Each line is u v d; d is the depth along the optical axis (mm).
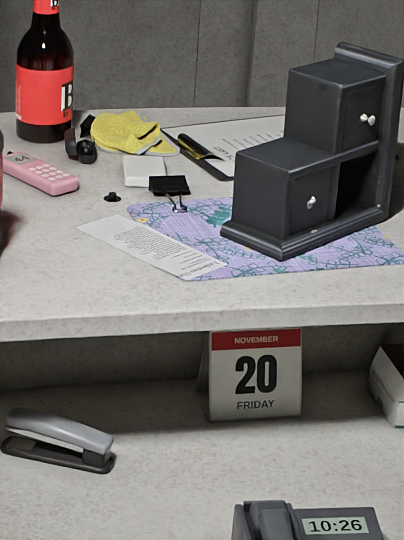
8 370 1913
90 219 1818
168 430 1851
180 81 3596
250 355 1851
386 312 1653
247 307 1619
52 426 1748
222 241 1768
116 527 1665
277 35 3513
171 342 1931
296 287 1669
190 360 1953
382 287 1679
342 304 1638
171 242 1759
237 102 3656
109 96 3588
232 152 2038
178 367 1957
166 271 1692
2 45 3458
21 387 1932
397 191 1950
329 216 1785
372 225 1835
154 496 1722
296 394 1879
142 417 1877
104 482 1744
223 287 1661
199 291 1649
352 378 1986
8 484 1734
